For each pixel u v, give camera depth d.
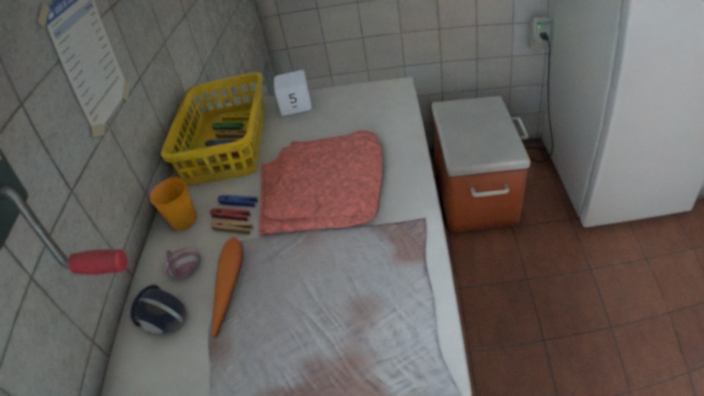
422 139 0.829
